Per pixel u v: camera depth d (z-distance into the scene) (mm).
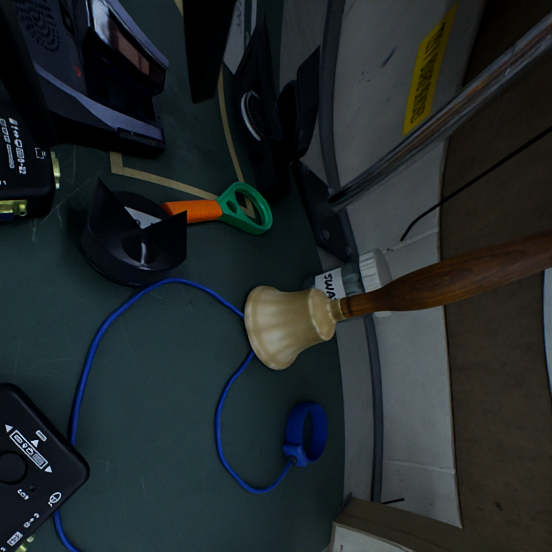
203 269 184
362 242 381
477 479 314
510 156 225
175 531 165
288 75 302
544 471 281
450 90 294
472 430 311
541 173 270
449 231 308
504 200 281
